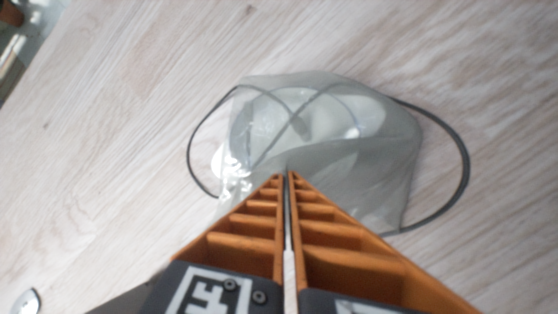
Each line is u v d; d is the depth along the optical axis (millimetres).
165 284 59
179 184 352
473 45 224
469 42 226
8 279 517
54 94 546
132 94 428
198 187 336
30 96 596
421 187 226
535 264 187
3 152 616
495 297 194
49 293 448
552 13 204
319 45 290
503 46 215
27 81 615
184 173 351
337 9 287
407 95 242
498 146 207
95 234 416
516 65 209
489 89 215
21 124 595
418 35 245
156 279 345
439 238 215
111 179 419
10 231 543
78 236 435
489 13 223
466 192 211
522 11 213
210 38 367
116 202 405
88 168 452
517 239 194
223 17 362
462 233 209
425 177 226
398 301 60
